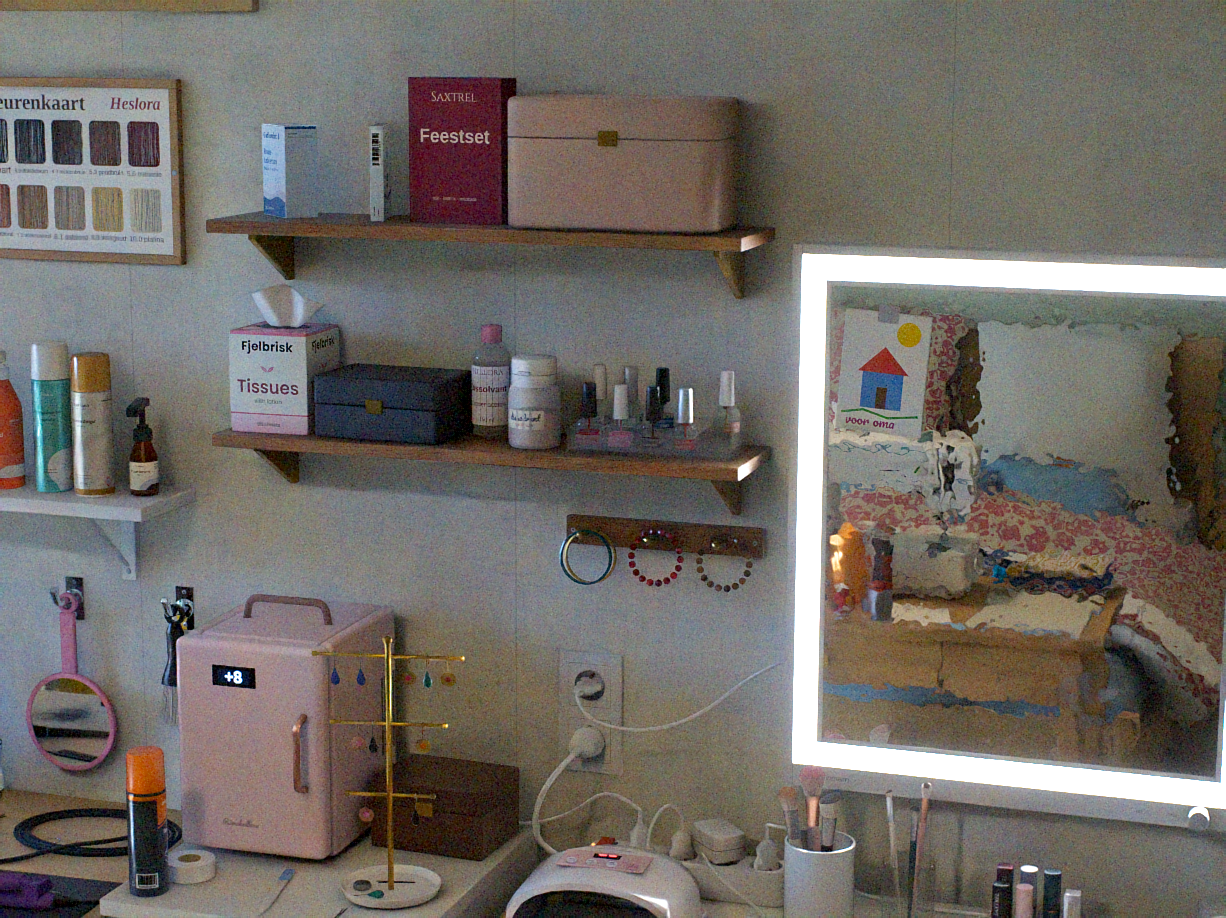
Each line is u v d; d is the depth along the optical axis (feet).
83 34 9.676
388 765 8.717
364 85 9.319
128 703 10.182
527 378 8.908
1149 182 8.421
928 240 8.712
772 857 9.106
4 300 10.021
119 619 10.121
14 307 10.011
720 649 9.263
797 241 8.871
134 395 9.901
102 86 9.638
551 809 9.624
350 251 9.466
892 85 8.652
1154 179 8.414
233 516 9.853
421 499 9.562
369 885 8.811
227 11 9.383
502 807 9.310
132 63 9.628
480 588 9.549
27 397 10.070
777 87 8.791
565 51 9.029
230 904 8.706
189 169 9.631
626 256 9.098
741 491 9.114
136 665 10.135
